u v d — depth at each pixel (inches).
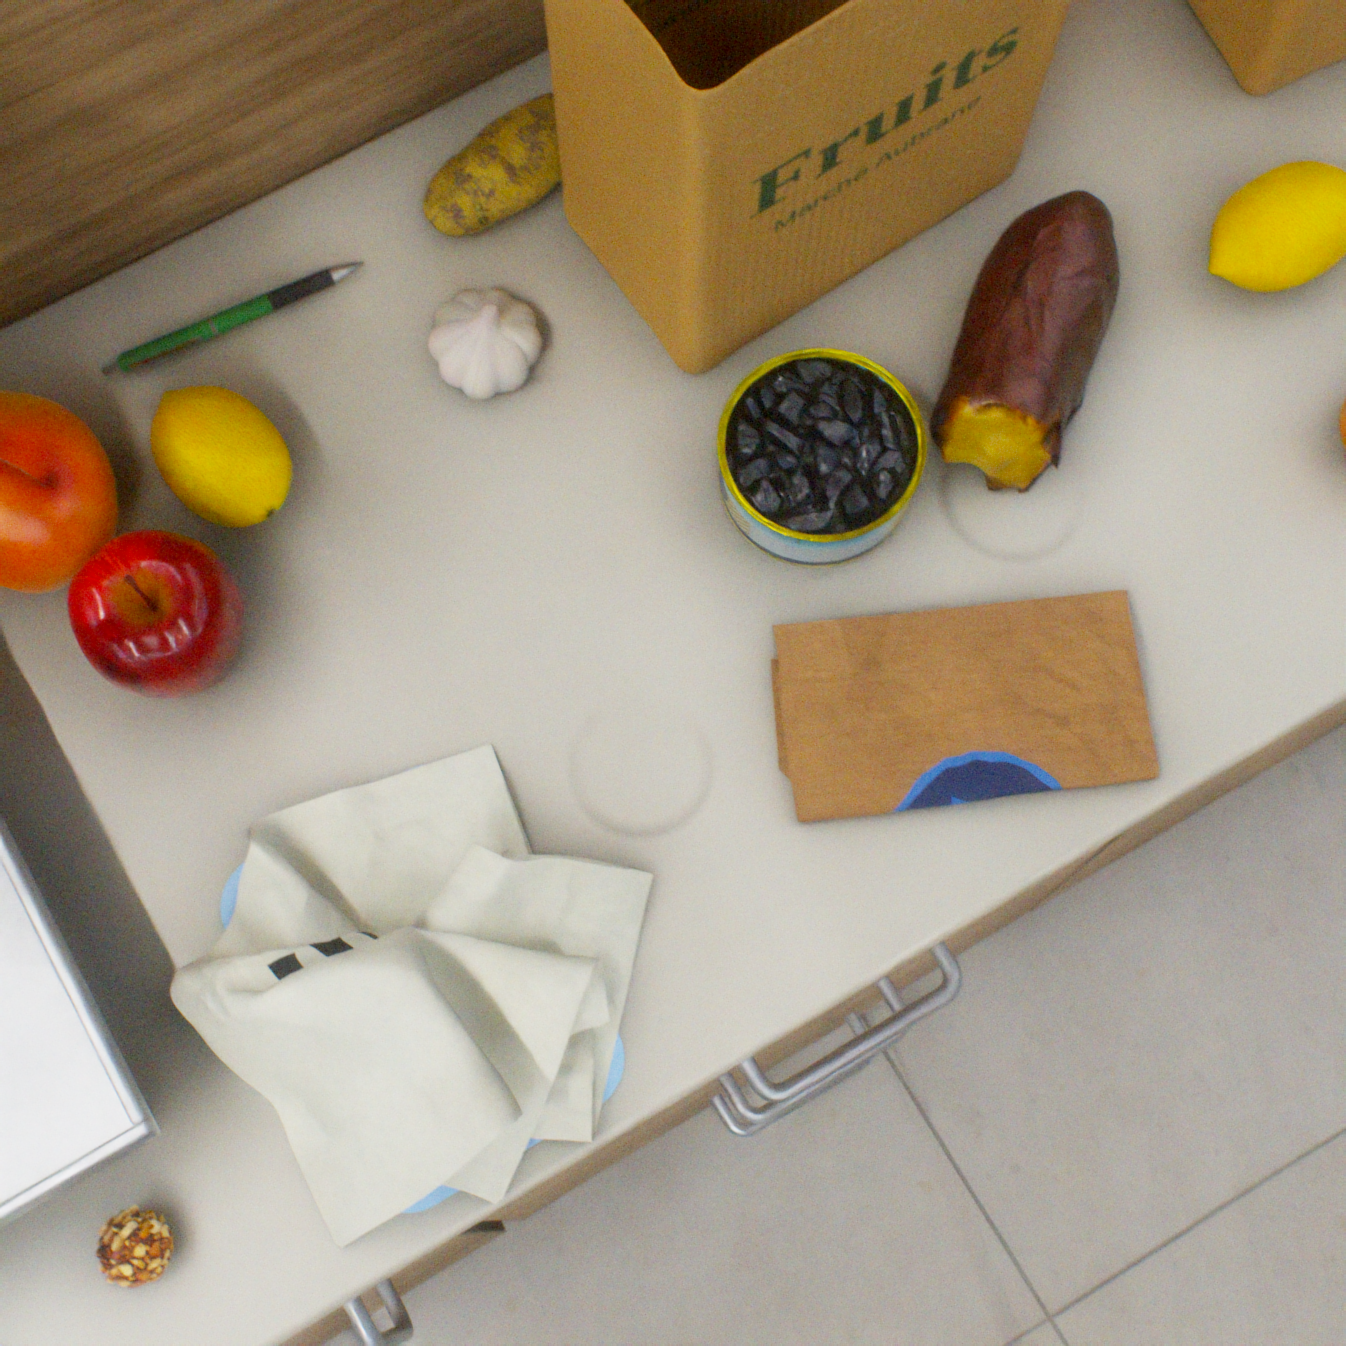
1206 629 35.69
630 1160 64.28
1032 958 66.06
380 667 35.68
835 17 28.35
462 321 36.11
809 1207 63.78
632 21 28.45
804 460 35.30
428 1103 31.15
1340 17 37.20
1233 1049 65.10
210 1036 32.70
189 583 32.96
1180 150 38.60
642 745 35.18
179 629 32.74
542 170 37.43
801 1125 64.54
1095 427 36.89
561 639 35.79
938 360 37.34
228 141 36.53
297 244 38.24
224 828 34.83
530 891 33.30
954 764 34.33
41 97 32.75
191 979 32.43
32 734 35.39
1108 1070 64.95
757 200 32.12
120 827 34.86
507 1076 32.56
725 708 35.37
